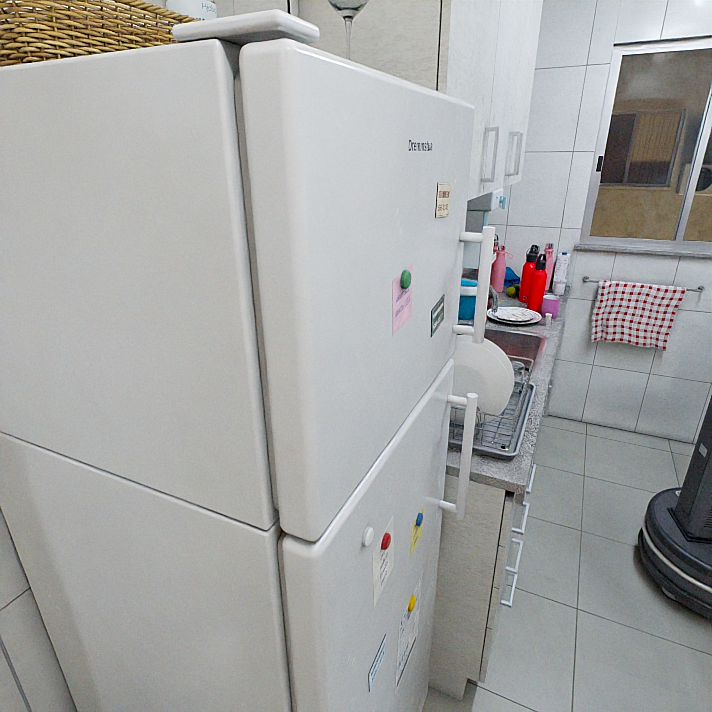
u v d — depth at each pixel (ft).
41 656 3.349
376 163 1.619
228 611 2.099
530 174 8.855
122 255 1.582
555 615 5.904
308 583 1.780
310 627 1.875
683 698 4.998
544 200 8.909
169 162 1.362
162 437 1.849
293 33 1.155
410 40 2.983
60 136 1.510
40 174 1.614
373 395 1.959
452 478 4.031
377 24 3.031
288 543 1.765
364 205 1.587
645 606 6.009
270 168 1.229
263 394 1.585
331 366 1.558
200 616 2.223
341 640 2.093
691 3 7.120
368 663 2.556
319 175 1.298
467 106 2.555
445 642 4.779
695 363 8.794
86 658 3.057
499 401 4.160
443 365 3.023
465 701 4.990
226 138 1.259
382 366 2.000
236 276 1.405
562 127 8.377
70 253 1.694
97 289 1.700
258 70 1.148
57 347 1.940
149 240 1.505
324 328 1.470
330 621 1.931
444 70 2.966
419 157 1.996
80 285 1.733
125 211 1.505
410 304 2.203
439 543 3.947
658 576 6.133
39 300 1.877
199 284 1.480
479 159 4.144
